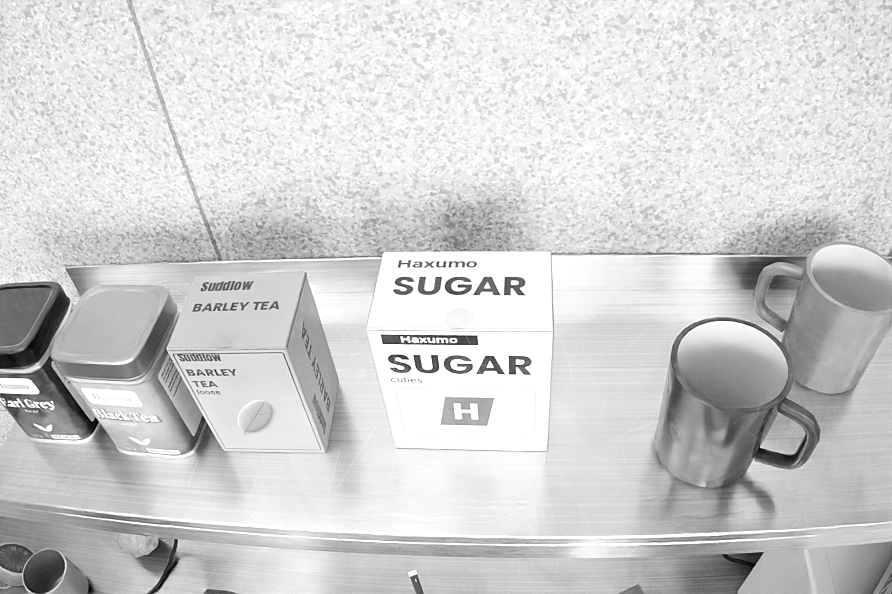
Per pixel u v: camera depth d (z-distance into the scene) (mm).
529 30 445
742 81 457
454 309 420
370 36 455
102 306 471
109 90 491
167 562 997
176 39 460
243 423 486
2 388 479
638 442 495
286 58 470
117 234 600
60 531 1039
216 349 428
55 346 445
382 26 450
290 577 973
